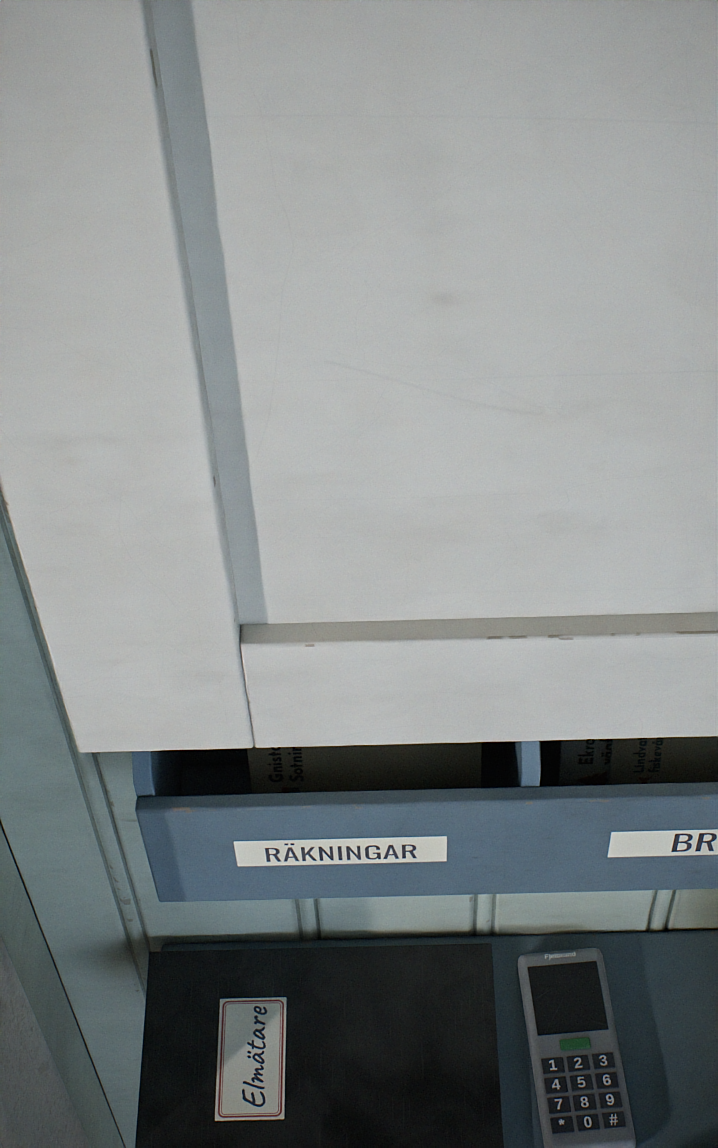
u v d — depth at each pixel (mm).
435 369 424
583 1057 1015
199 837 816
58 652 500
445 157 374
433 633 500
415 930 1079
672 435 443
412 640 499
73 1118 1059
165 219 376
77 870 1013
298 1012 1043
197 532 459
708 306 409
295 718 529
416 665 508
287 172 376
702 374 426
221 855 830
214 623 490
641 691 520
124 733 534
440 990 1049
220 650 500
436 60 354
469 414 436
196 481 443
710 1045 1032
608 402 434
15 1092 923
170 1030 1038
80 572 471
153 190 369
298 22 347
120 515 453
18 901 1011
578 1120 991
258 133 368
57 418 424
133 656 502
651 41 351
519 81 359
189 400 420
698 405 435
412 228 389
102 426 426
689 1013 1045
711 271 400
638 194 382
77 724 530
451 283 402
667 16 347
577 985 1043
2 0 333
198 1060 1026
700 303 408
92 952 1096
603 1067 1011
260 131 368
